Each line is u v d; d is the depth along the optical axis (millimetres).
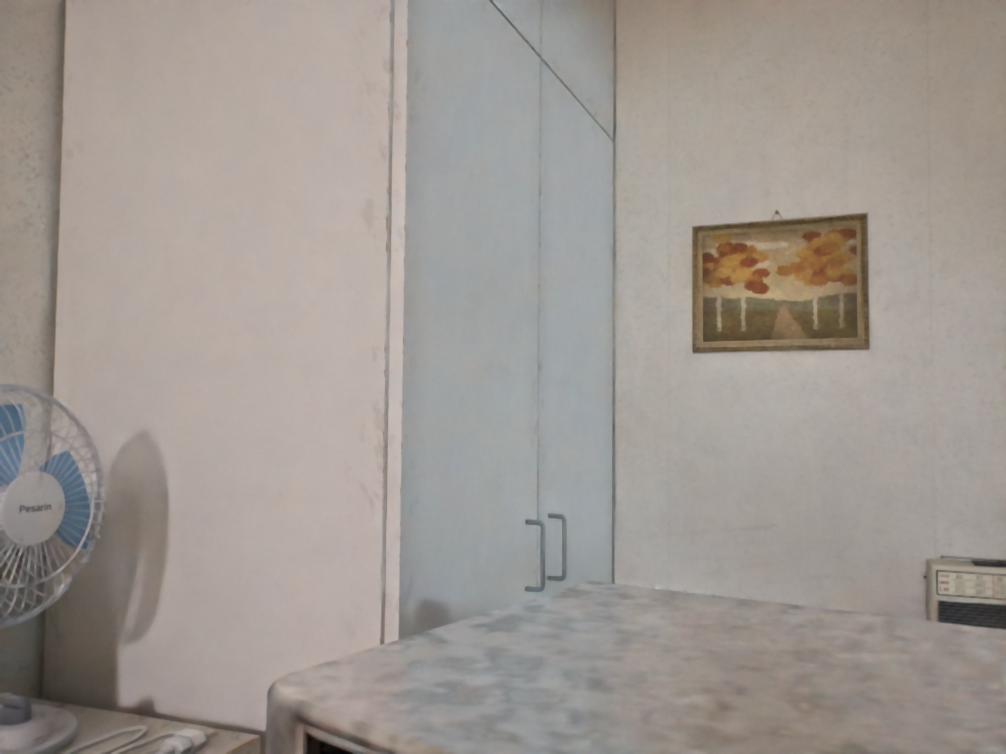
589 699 608
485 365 1322
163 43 1245
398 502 1078
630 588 1024
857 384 1829
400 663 695
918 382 1787
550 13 1618
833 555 1829
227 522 1163
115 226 1261
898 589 1781
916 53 1820
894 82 1833
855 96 1859
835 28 1881
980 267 1756
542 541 1456
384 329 1089
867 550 1806
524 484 1468
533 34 1533
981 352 1748
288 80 1162
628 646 755
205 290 1196
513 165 1438
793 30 1914
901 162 1820
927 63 1811
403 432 1085
